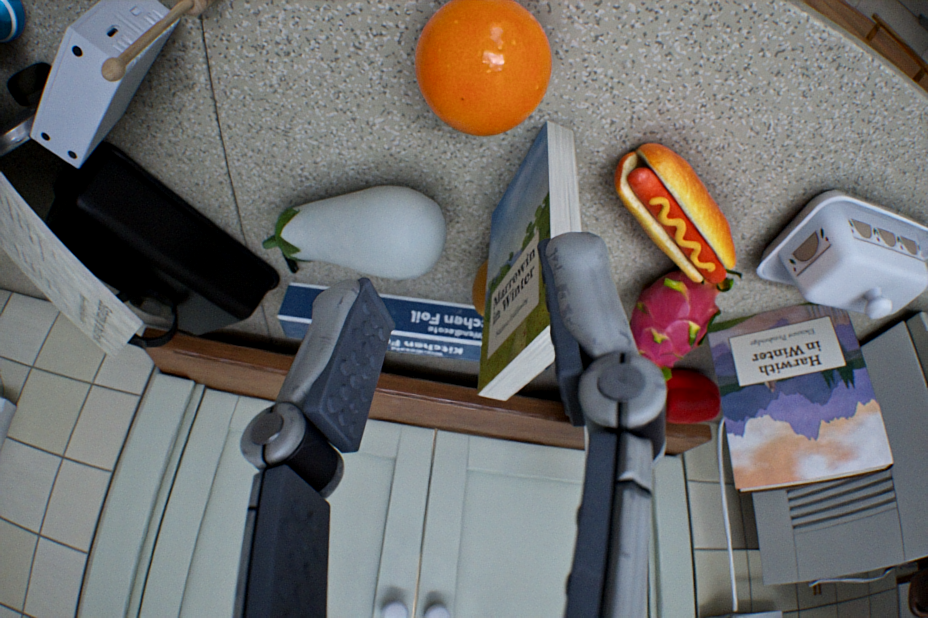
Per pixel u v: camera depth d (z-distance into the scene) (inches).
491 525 24.82
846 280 13.24
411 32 10.61
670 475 27.86
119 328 13.03
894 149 11.46
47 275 13.88
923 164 11.61
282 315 19.25
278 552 2.29
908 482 15.91
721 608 24.20
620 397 2.32
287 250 15.16
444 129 13.02
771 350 18.38
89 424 21.24
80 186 13.07
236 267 18.09
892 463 13.66
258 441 2.80
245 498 22.40
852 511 18.61
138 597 18.04
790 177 13.12
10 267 21.00
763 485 16.01
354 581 21.68
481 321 20.33
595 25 10.09
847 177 12.72
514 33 8.39
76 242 14.49
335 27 10.55
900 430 17.06
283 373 22.19
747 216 14.74
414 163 14.17
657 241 13.91
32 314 23.08
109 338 15.72
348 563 22.06
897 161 11.79
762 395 17.71
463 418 24.97
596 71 11.11
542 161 11.95
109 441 21.16
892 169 12.09
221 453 23.06
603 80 11.30
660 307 16.29
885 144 11.40
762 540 23.61
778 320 18.82
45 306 23.59
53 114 9.64
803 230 14.29
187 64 11.38
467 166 14.13
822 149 12.05
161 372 24.11
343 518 23.17
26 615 15.25
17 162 14.32
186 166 14.67
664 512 26.45
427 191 15.14
